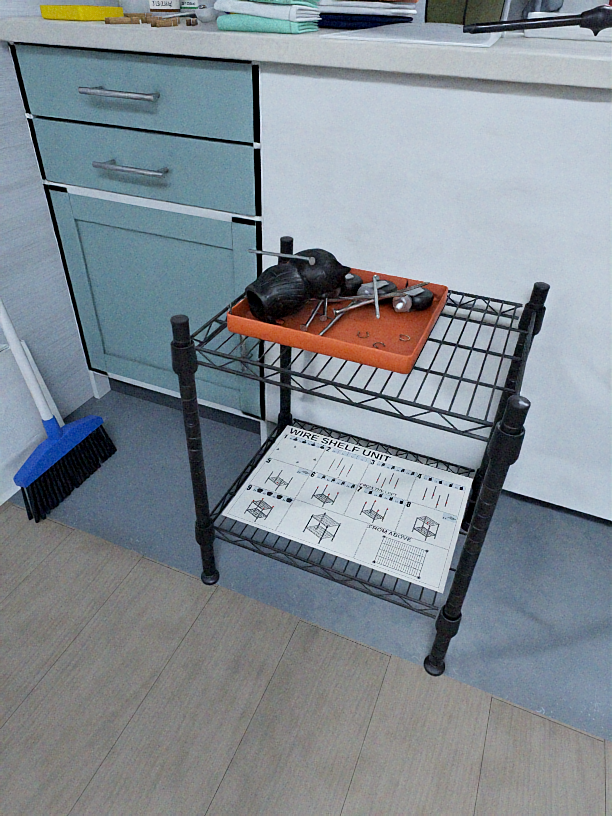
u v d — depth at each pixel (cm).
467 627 105.4
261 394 134.3
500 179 88.3
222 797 81.9
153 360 143.7
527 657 101.0
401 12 114.4
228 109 99.3
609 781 85.2
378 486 111.4
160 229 119.3
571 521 128.0
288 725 90.2
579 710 93.7
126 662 97.8
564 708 93.8
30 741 87.1
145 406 158.0
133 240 124.8
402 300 86.7
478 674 98.1
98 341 146.8
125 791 82.1
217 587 110.7
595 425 104.9
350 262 106.3
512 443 65.4
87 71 105.9
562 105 79.9
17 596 107.6
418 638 103.3
